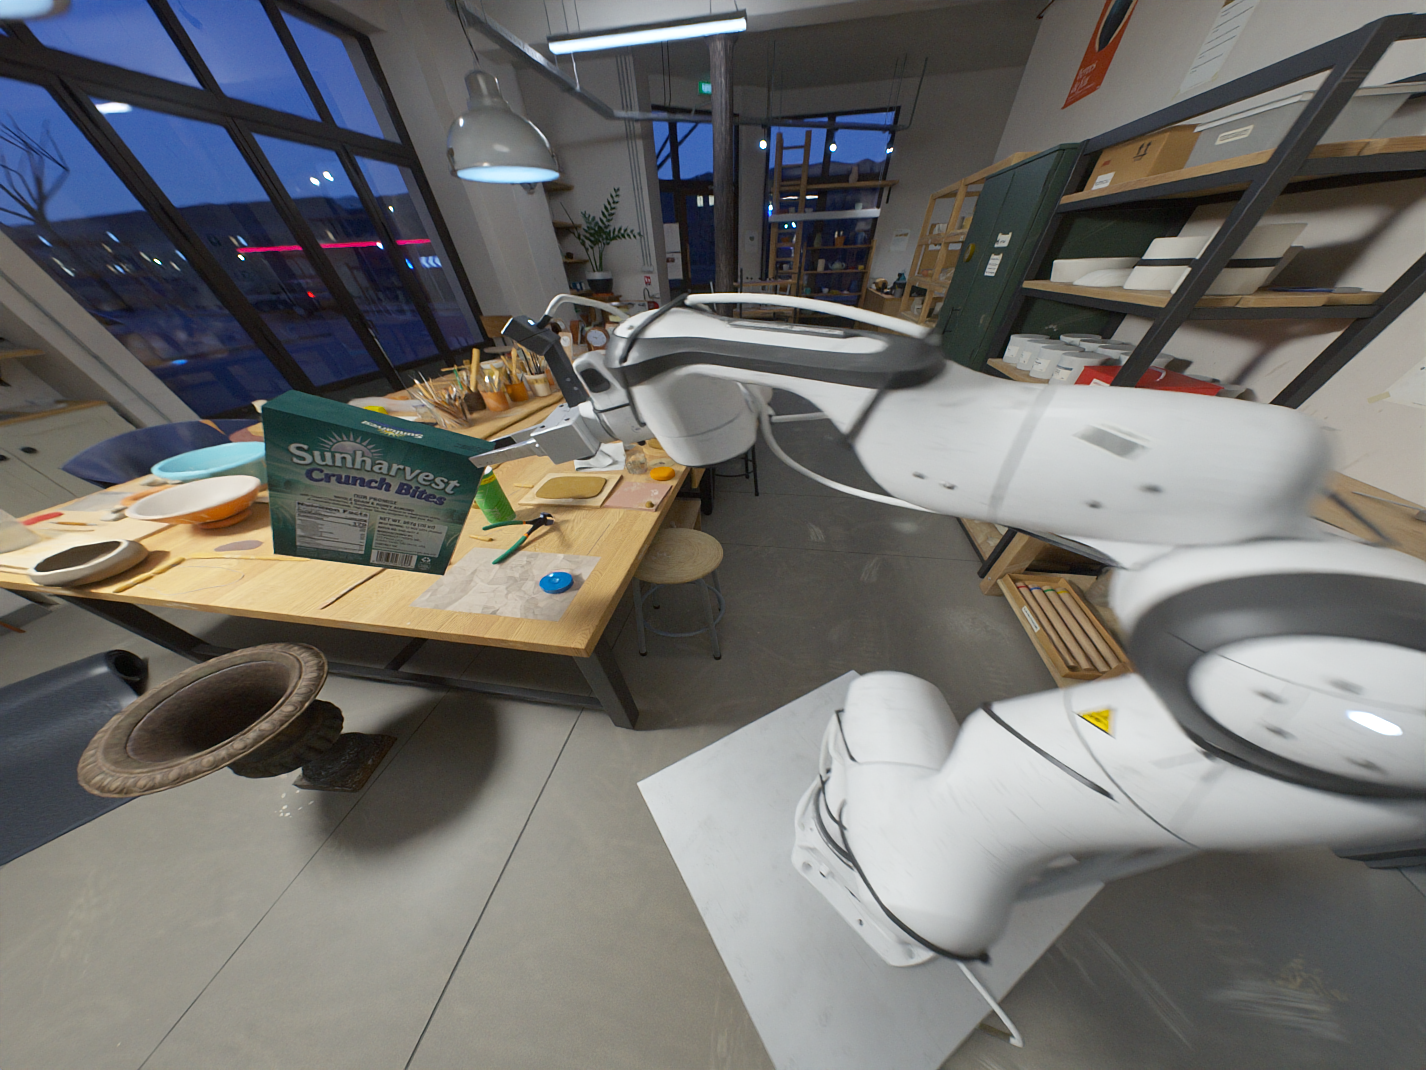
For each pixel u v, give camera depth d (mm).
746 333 286
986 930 284
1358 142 810
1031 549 1500
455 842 1044
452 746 1254
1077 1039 753
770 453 3042
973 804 295
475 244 3894
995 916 287
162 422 2092
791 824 611
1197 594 177
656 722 1298
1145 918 885
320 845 1048
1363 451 996
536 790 1141
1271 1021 763
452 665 1510
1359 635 138
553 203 4899
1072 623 1391
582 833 1051
